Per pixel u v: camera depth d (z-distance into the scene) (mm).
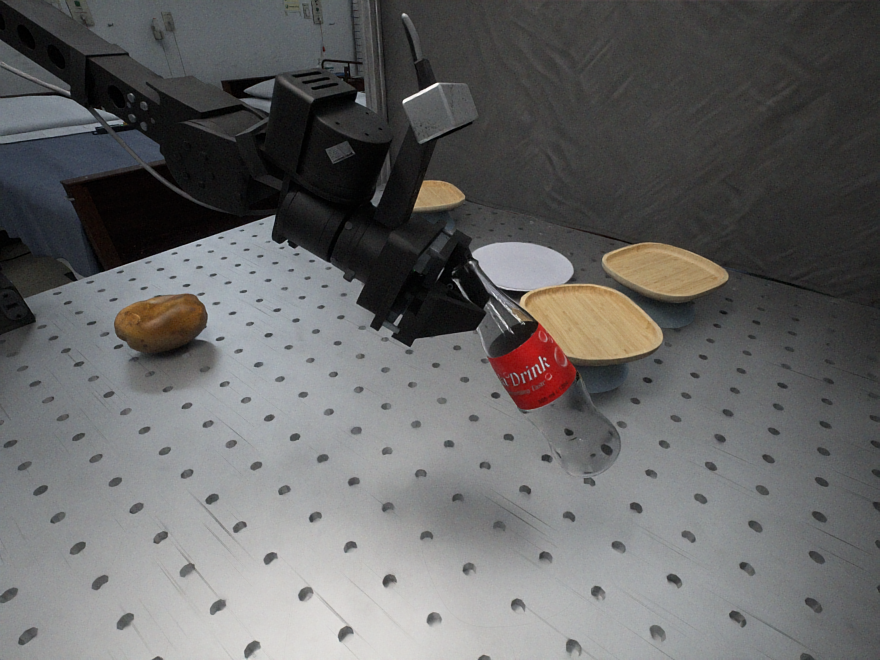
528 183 1063
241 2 3570
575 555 406
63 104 2508
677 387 594
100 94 335
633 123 869
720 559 405
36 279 2551
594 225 1014
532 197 1071
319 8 4117
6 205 1817
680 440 519
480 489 462
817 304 772
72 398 565
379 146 285
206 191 329
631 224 959
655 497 457
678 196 875
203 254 907
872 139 681
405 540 416
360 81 4270
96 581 386
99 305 745
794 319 739
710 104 778
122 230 1450
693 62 766
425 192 1051
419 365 625
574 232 1020
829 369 628
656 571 395
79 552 416
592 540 418
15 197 1702
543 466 487
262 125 303
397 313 319
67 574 388
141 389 580
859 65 653
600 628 358
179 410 550
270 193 346
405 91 1152
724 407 564
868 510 447
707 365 632
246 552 405
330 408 555
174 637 350
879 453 506
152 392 575
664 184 881
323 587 381
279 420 538
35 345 654
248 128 306
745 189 803
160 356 636
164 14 3178
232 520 431
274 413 547
